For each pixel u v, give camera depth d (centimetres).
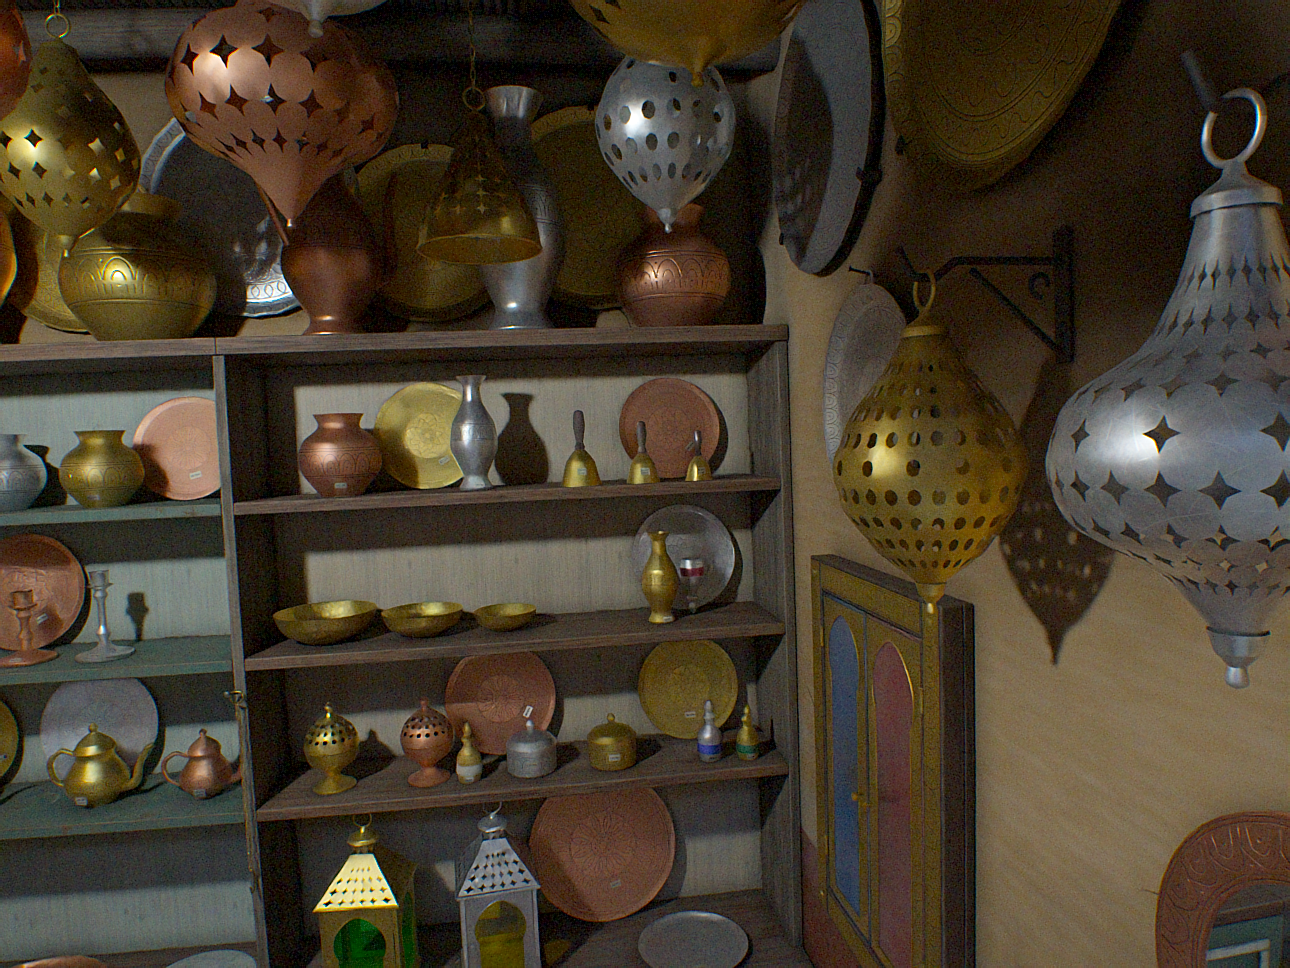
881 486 67.6
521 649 150.5
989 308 86.8
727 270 157.1
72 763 158.1
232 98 107.7
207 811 145.5
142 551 161.6
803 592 152.6
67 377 158.2
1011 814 86.6
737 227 175.9
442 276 167.2
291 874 163.3
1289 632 52.8
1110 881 71.1
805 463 148.2
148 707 161.5
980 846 93.1
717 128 111.2
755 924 168.8
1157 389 36.1
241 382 149.4
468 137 127.9
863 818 117.4
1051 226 75.6
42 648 156.8
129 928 164.4
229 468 142.1
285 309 161.7
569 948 163.1
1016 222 81.1
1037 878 82.2
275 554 164.9
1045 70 73.8
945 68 91.3
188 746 164.5
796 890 160.1
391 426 165.7
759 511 171.9
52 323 156.0
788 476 155.9
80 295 136.9
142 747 160.2
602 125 113.5
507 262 141.1
